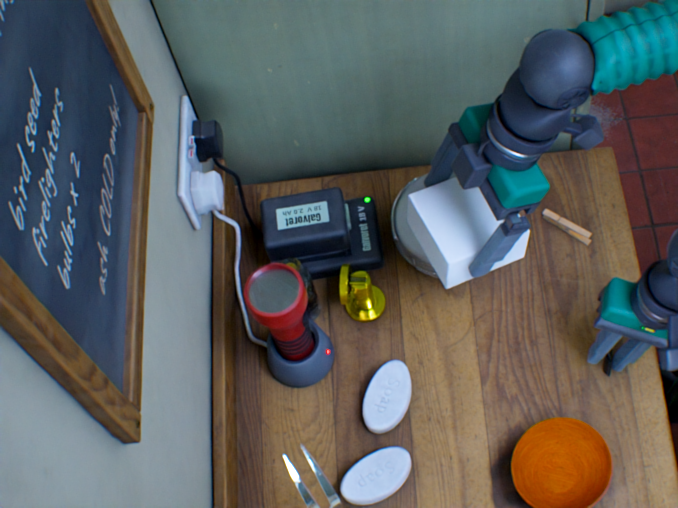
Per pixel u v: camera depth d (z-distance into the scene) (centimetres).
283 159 139.2
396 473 117.8
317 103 128.3
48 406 68.7
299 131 133.5
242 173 141.8
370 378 126.9
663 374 203.1
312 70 122.2
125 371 84.3
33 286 66.0
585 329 126.5
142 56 104.8
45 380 68.8
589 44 87.7
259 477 122.4
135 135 95.8
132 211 91.9
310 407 126.0
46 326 65.3
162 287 104.3
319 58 120.3
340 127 133.2
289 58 119.9
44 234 69.0
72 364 69.5
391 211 138.1
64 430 71.2
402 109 130.4
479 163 96.5
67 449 71.3
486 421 122.4
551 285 130.0
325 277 133.8
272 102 127.5
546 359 125.2
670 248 99.2
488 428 121.9
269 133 133.5
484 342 127.4
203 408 116.7
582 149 139.6
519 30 117.2
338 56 120.1
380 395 123.0
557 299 128.9
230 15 112.4
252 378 128.8
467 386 124.9
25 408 64.5
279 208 130.0
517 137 93.0
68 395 73.0
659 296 103.0
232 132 132.8
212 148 122.5
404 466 117.7
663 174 238.3
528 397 123.2
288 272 113.2
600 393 122.2
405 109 130.4
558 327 127.1
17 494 61.2
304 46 118.1
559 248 132.4
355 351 128.9
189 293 116.2
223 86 124.0
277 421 125.6
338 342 129.8
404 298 131.7
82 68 81.0
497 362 125.9
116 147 89.0
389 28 116.0
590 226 133.4
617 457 118.0
